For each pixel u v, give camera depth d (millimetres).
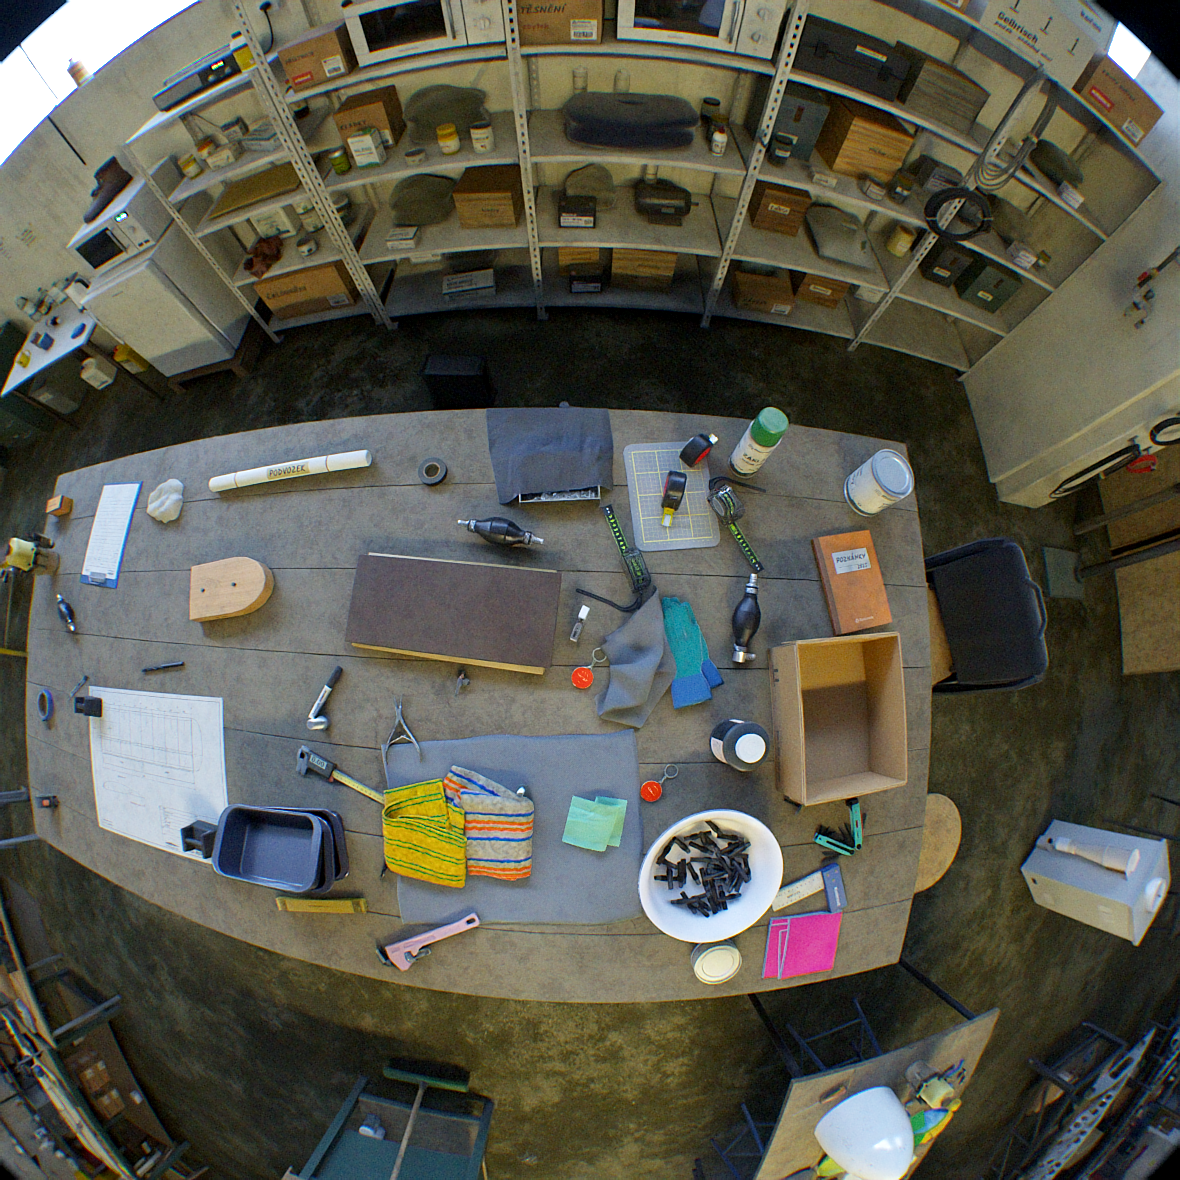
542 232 1602
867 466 890
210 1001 1581
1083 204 741
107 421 2075
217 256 1539
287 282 1726
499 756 914
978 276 1411
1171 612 1405
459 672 939
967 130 707
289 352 2088
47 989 1425
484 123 1079
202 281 1506
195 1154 1238
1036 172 736
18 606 1899
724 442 1008
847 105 906
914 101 690
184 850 797
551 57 986
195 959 1622
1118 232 641
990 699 1821
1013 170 684
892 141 951
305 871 760
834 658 936
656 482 991
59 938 1547
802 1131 837
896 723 810
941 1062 854
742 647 914
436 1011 1633
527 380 2034
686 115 1028
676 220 1604
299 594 962
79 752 898
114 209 852
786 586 962
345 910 849
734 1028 1615
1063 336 1235
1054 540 1940
